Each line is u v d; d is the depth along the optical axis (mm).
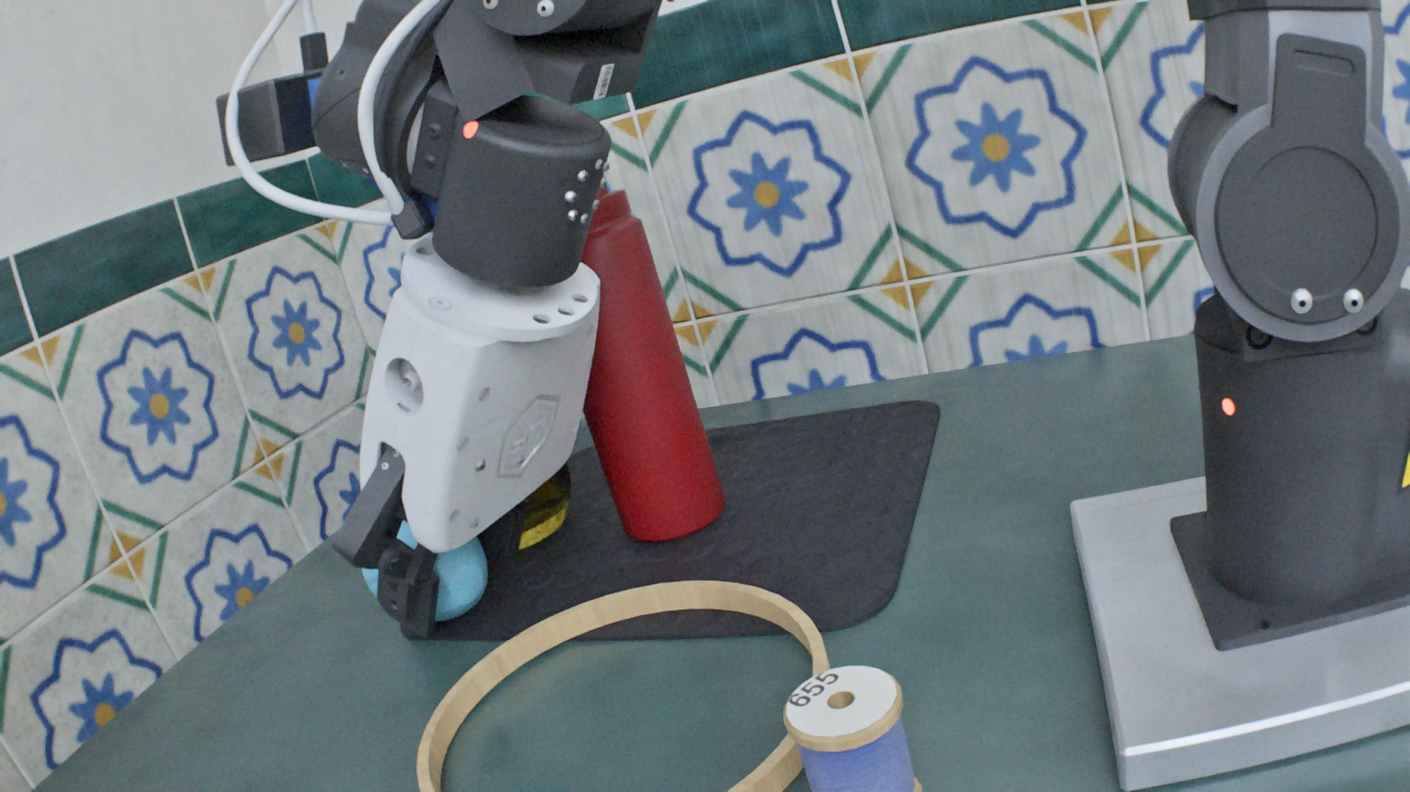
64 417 447
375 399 316
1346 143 169
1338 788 181
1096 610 271
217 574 545
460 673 377
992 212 531
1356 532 215
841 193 557
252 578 575
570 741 312
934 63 507
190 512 535
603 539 469
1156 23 453
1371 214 173
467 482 327
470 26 268
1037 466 415
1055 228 523
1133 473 379
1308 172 176
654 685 334
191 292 554
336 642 434
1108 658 246
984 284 550
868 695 226
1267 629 224
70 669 418
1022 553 349
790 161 559
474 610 428
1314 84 167
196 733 369
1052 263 532
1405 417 203
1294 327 193
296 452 635
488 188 280
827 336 597
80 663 426
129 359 498
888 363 591
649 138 581
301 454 640
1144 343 521
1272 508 223
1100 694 256
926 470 445
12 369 410
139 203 514
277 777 323
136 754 357
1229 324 227
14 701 374
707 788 270
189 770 337
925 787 244
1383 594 214
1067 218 518
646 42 293
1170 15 448
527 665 371
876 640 323
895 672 302
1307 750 196
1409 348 200
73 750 404
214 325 575
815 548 399
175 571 512
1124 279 520
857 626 336
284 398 630
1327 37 162
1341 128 168
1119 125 485
